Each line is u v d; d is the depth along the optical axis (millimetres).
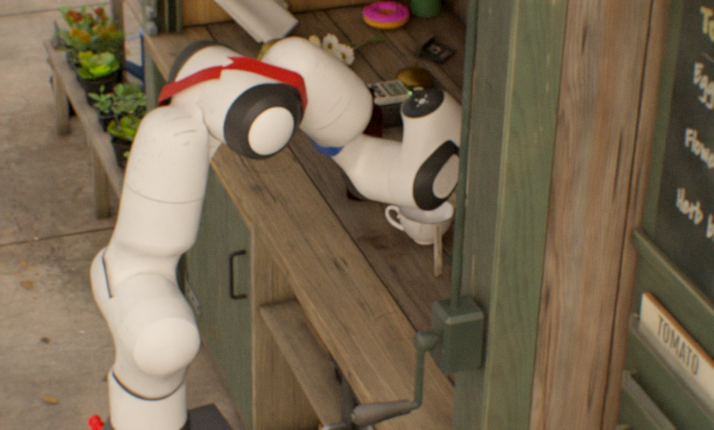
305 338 3487
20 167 5061
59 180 4998
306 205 3188
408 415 2636
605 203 2161
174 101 2311
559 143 2089
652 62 2078
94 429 2500
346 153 2575
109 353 4248
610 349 2296
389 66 3720
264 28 3752
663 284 2151
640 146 2136
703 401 2076
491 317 2181
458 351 2197
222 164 3340
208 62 2298
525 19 1974
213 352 4029
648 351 2177
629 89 2086
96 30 4835
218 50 2322
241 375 3795
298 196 3217
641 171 2156
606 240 2192
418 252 3054
